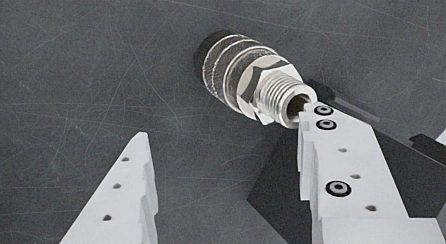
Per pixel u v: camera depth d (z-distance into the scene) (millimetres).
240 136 188
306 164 112
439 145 148
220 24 165
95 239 87
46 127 152
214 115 179
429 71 223
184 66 165
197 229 197
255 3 168
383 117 221
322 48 190
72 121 155
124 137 166
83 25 145
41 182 158
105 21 147
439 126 243
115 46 152
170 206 186
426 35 213
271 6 172
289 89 128
